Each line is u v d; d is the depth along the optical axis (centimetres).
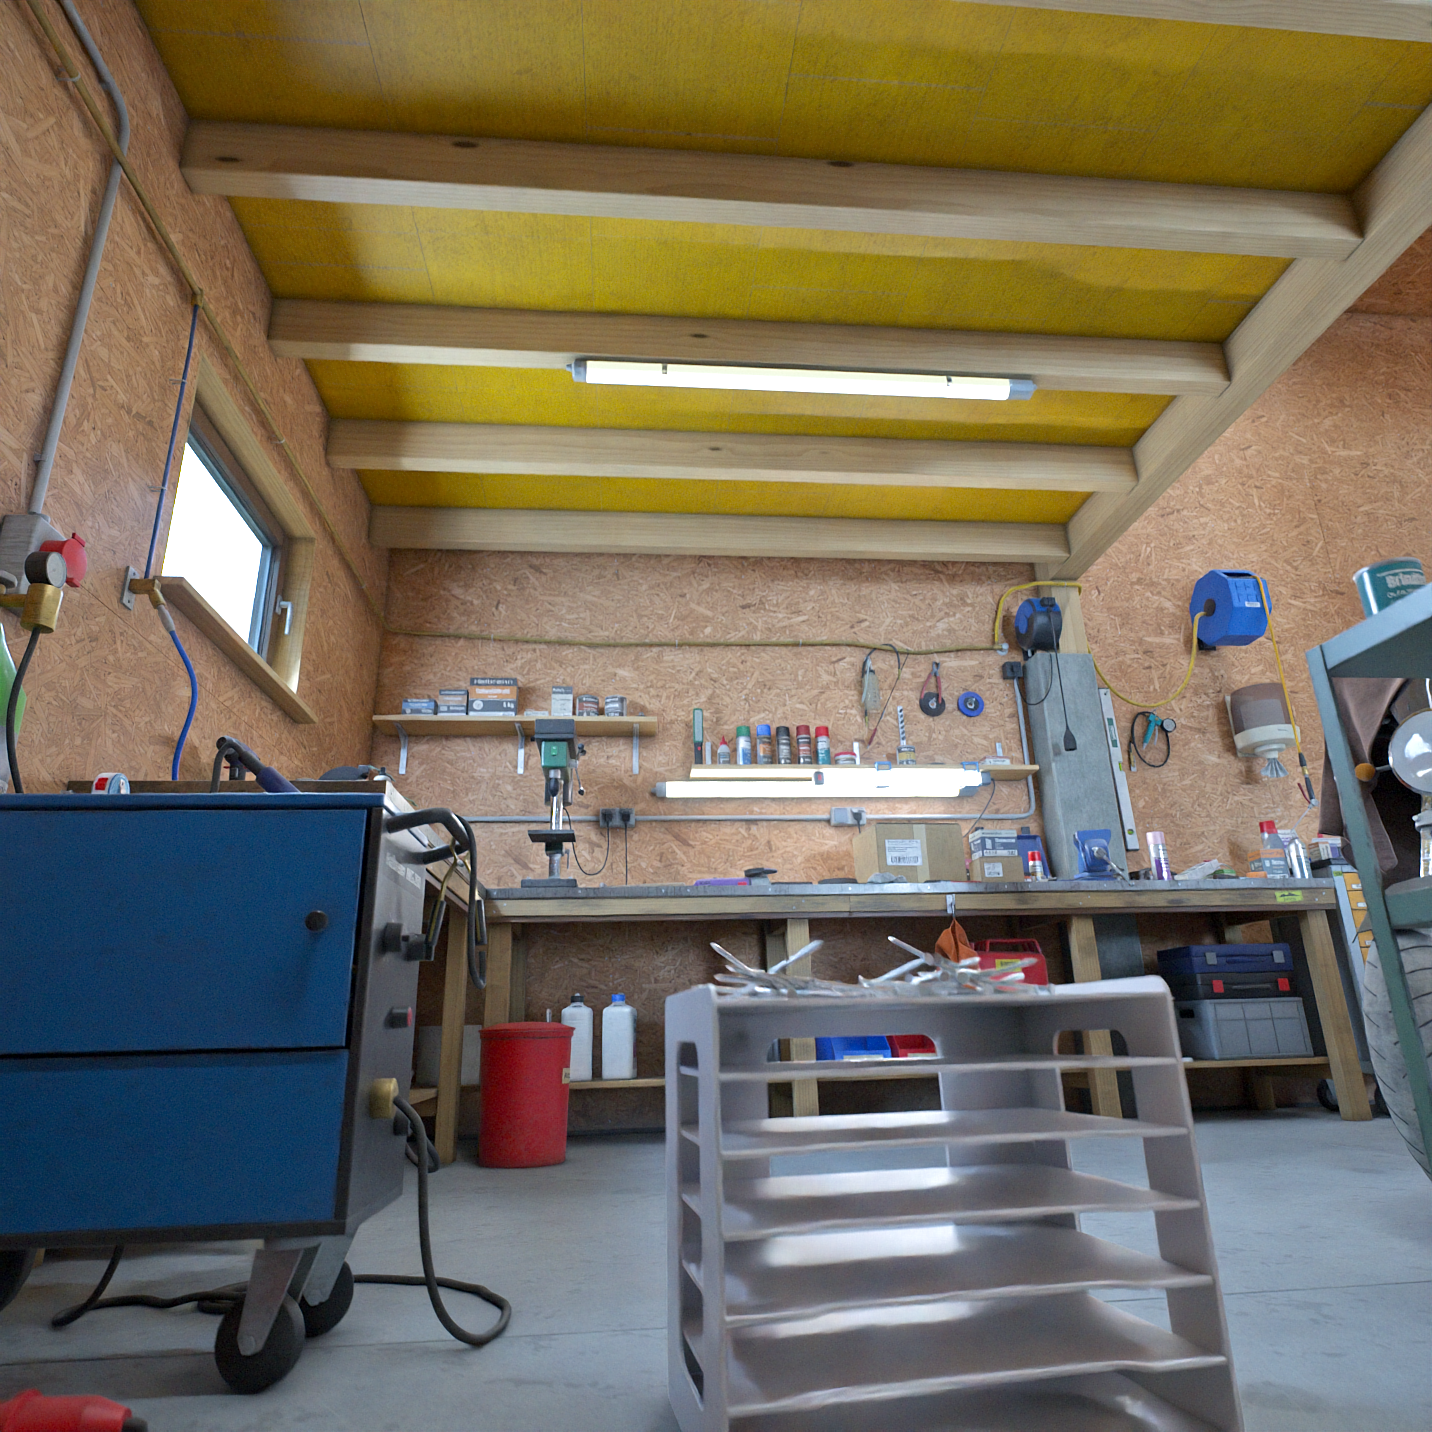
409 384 338.6
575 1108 378.1
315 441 339.0
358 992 116.4
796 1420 88.6
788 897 348.2
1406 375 546.9
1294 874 378.0
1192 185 265.6
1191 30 224.5
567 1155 312.2
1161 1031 93.6
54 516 184.1
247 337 277.4
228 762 245.5
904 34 223.8
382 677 428.5
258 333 285.7
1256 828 445.7
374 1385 106.8
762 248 284.1
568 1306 136.4
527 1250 173.3
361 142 241.7
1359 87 239.3
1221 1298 84.7
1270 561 495.6
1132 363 322.1
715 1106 82.0
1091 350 322.2
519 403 350.4
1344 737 128.4
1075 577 460.2
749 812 424.6
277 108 237.2
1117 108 243.3
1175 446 357.4
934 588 470.9
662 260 287.4
